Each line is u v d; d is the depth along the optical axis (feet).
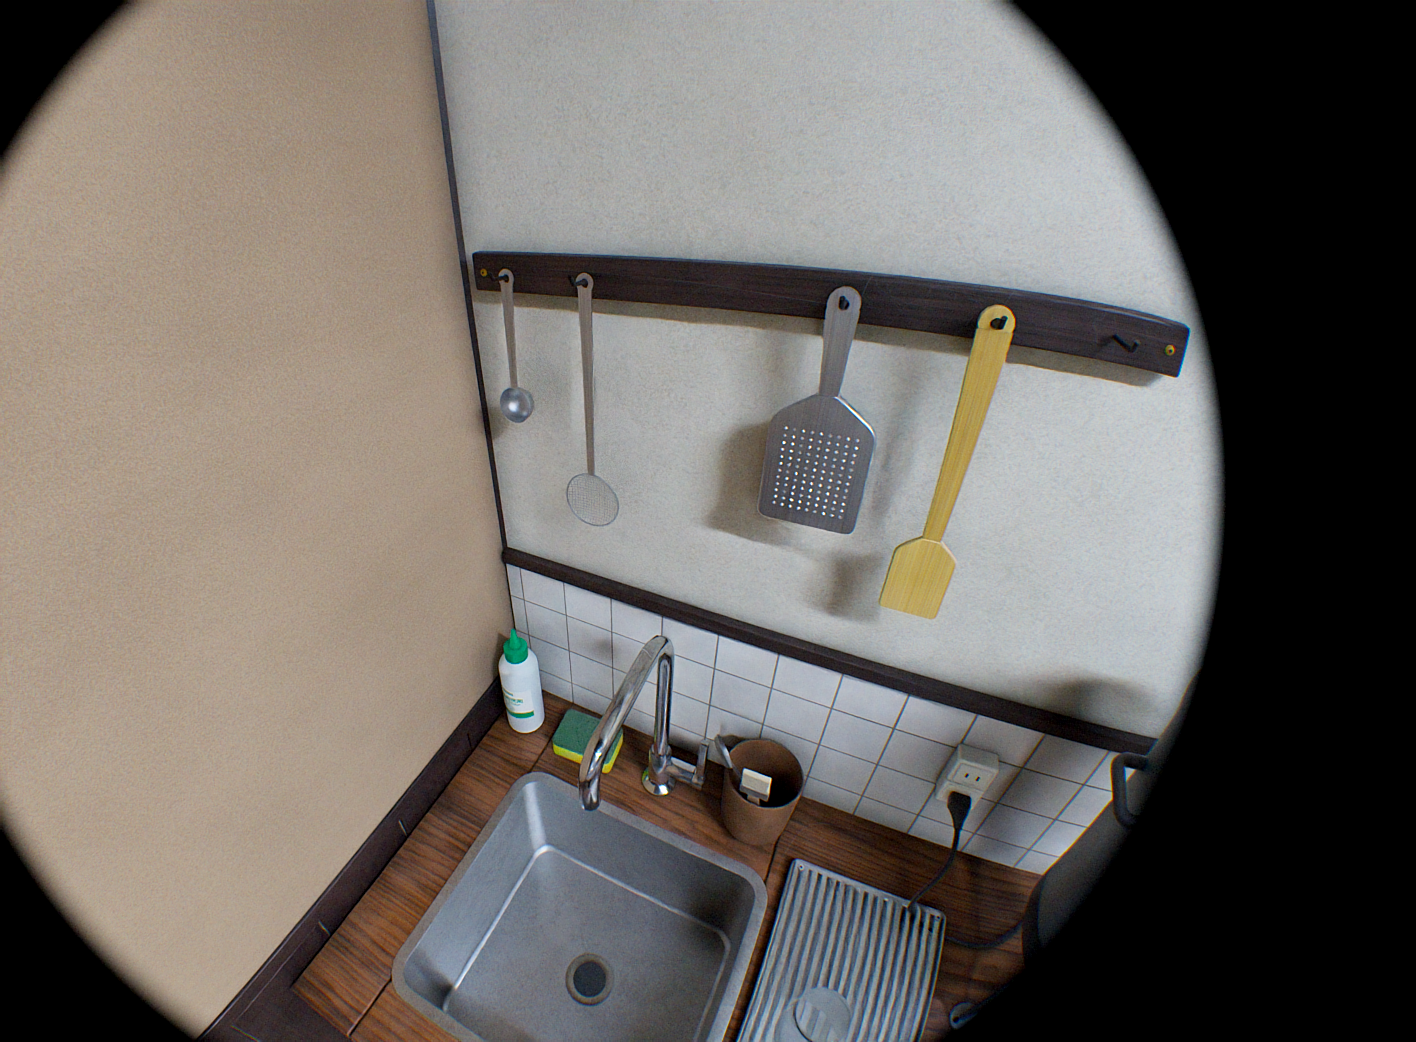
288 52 1.306
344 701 2.027
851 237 1.440
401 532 2.113
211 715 1.544
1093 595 1.533
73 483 1.124
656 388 1.952
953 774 1.972
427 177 1.836
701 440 1.965
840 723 2.234
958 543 1.686
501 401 2.115
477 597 2.672
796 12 1.237
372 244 1.708
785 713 2.358
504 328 2.144
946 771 2.035
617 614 2.571
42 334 1.007
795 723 2.358
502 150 1.794
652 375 1.935
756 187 1.495
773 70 1.330
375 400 1.864
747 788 2.112
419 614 2.313
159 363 1.240
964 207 1.274
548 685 3.146
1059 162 1.117
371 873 2.351
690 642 2.428
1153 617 1.453
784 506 1.754
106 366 1.137
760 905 2.173
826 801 2.505
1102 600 1.524
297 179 1.434
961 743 1.985
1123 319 1.153
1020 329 1.291
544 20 1.524
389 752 2.322
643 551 2.353
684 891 2.581
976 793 1.955
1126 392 1.262
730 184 1.523
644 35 1.427
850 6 1.175
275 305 1.473
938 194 1.290
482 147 1.821
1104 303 1.203
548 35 1.541
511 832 2.692
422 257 1.904
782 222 1.507
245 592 1.578
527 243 1.920
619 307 1.872
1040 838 1.996
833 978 1.867
